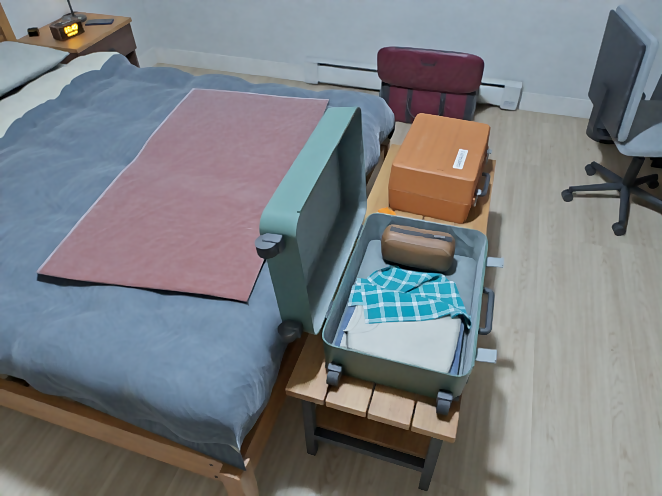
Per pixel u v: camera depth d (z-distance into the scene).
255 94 2.150
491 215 2.516
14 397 1.451
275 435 1.696
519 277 2.205
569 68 3.044
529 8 2.897
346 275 1.424
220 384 1.154
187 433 1.191
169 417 1.167
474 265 1.580
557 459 1.620
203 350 1.220
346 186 1.568
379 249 1.640
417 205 1.766
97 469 1.622
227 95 2.148
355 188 1.565
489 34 3.058
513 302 2.102
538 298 2.115
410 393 1.281
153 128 1.968
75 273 1.391
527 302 2.100
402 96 3.056
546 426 1.702
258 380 1.237
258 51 3.620
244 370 1.201
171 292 1.372
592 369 1.861
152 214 1.571
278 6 3.353
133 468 1.623
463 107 3.001
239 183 1.697
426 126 1.877
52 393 1.312
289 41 3.494
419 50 2.724
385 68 2.886
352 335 1.332
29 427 1.732
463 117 3.049
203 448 1.271
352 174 1.532
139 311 1.319
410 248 1.504
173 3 3.579
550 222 2.469
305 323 1.206
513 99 3.204
